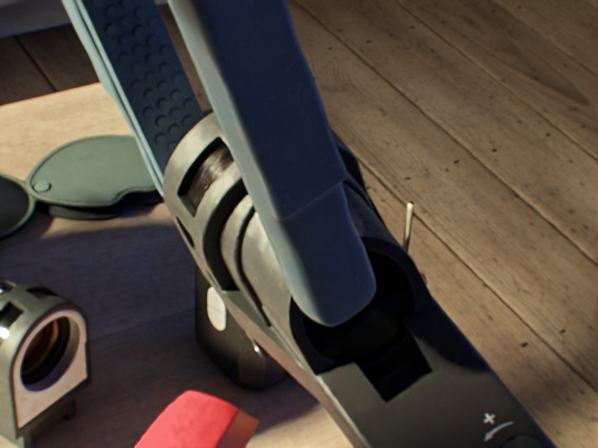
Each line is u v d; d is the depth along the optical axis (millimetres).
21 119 780
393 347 325
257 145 265
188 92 337
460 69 2356
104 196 704
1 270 667
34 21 2382
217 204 319
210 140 325
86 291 658
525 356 1757
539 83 2330
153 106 334
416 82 2312
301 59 262
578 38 2473
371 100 2255
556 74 2359
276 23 255
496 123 2217
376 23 2478
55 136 767
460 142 2171
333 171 278
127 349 626
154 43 325
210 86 262
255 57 256
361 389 315
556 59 2403
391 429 308
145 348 627
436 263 1907
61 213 704
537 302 1847
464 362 313
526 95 2296
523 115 2243
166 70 330
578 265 1919
